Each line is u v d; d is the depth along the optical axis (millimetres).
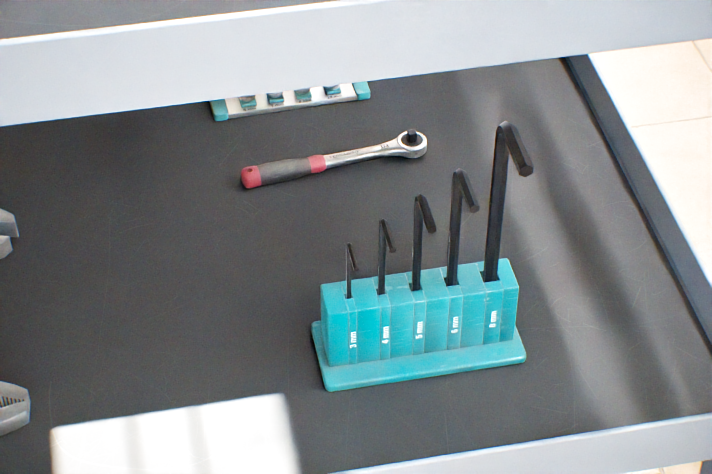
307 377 956
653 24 675
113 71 635
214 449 913
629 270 1027
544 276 1023
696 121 1944
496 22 657
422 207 869
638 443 895
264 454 910
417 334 948
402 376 949
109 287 1018
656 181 1050
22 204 1082
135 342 980
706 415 892
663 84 2003
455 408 936
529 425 925
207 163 1114
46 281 1023
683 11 673
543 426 925
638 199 1084
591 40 675
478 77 1191
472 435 920
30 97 636
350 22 642
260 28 635
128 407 938
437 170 1107
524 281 1019
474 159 1116
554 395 943
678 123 1941
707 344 975
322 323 956
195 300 1008
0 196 1088
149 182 1099
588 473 906
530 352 971
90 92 641
